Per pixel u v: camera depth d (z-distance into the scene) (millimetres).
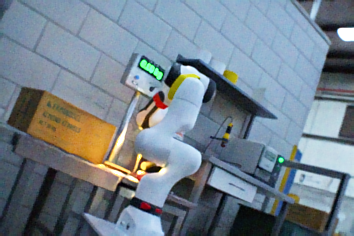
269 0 3503
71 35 2396
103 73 2563
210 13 3078
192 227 3202
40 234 2392
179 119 1495
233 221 3510
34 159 1507
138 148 1459
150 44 2765
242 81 3384
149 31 2748
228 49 3241
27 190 2318
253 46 3425
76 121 1729
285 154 3884
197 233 3244
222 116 3275
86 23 2448
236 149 3003
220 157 3082
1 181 2210
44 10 2266
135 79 2383
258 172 2805
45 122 1637
